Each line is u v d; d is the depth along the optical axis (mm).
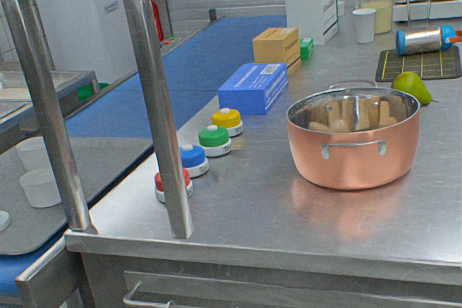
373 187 1194
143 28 942
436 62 1801
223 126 1479
